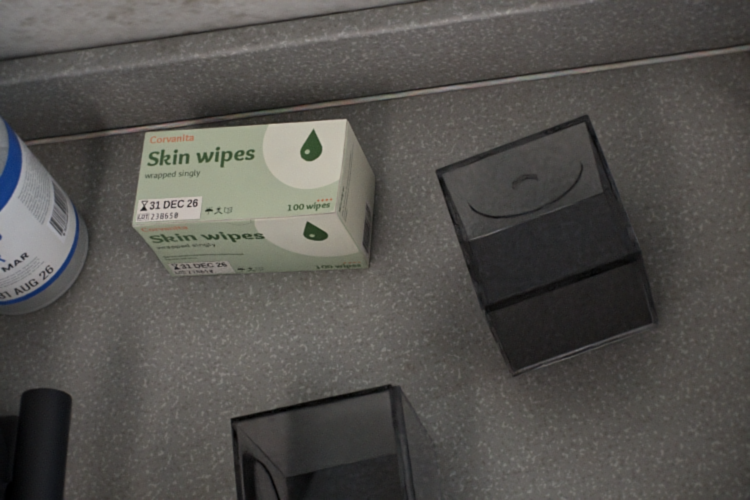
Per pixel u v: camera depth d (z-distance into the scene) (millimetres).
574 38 891
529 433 834
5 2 898
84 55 927
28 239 884
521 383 847
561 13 872
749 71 892
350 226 868
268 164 867
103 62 922
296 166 863
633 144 890
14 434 871
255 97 943
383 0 893
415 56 906
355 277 896
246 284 910
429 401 855
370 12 893
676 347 835
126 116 961
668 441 816
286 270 905
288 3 896
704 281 847
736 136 877
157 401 892
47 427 809
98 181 963
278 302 900
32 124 969
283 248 882
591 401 834
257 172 867
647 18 876
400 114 933
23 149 874
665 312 844
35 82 931
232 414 878
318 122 871
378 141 929
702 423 815
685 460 809
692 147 880
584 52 903
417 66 915
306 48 900
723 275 845
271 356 887
